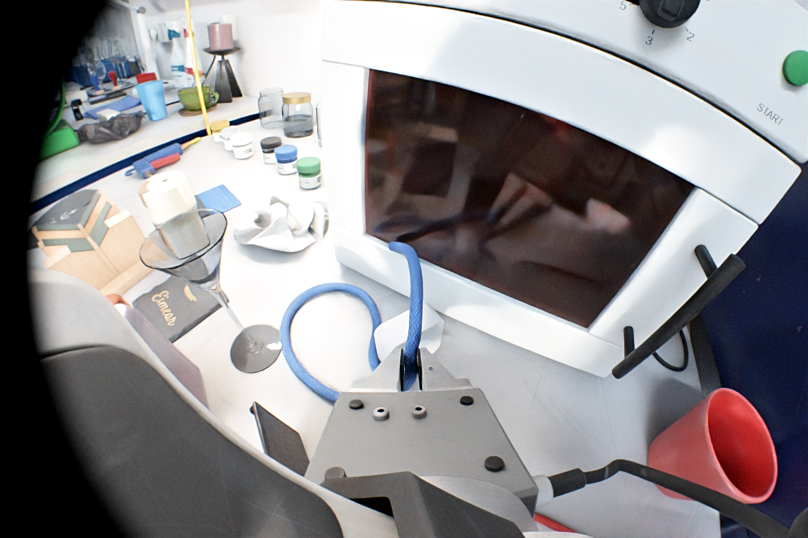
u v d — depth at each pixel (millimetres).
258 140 500
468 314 286
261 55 544
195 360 172
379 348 218
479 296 264
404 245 240
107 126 280
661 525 174
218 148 436
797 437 162
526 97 149
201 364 173
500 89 150
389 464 67
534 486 63
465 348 284
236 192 354
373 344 246
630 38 112
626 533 168
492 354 287
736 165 129
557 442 228
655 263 186
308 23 468
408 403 104
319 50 507
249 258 277
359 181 226
